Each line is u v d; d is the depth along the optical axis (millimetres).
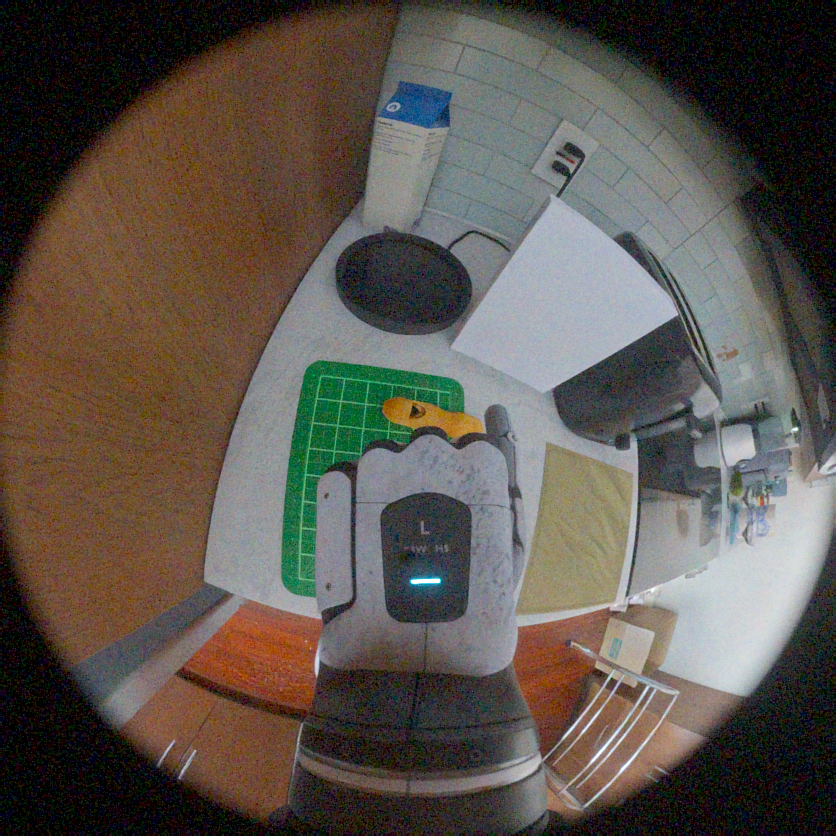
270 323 239
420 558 67
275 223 166
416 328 271
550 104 133
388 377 263
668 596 1076
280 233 182
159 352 99
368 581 64
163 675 87
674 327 144
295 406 235
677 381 151
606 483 303
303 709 690
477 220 376
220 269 128
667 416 191
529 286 175
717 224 147
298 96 76
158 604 97
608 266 127
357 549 72
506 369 293
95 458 60
